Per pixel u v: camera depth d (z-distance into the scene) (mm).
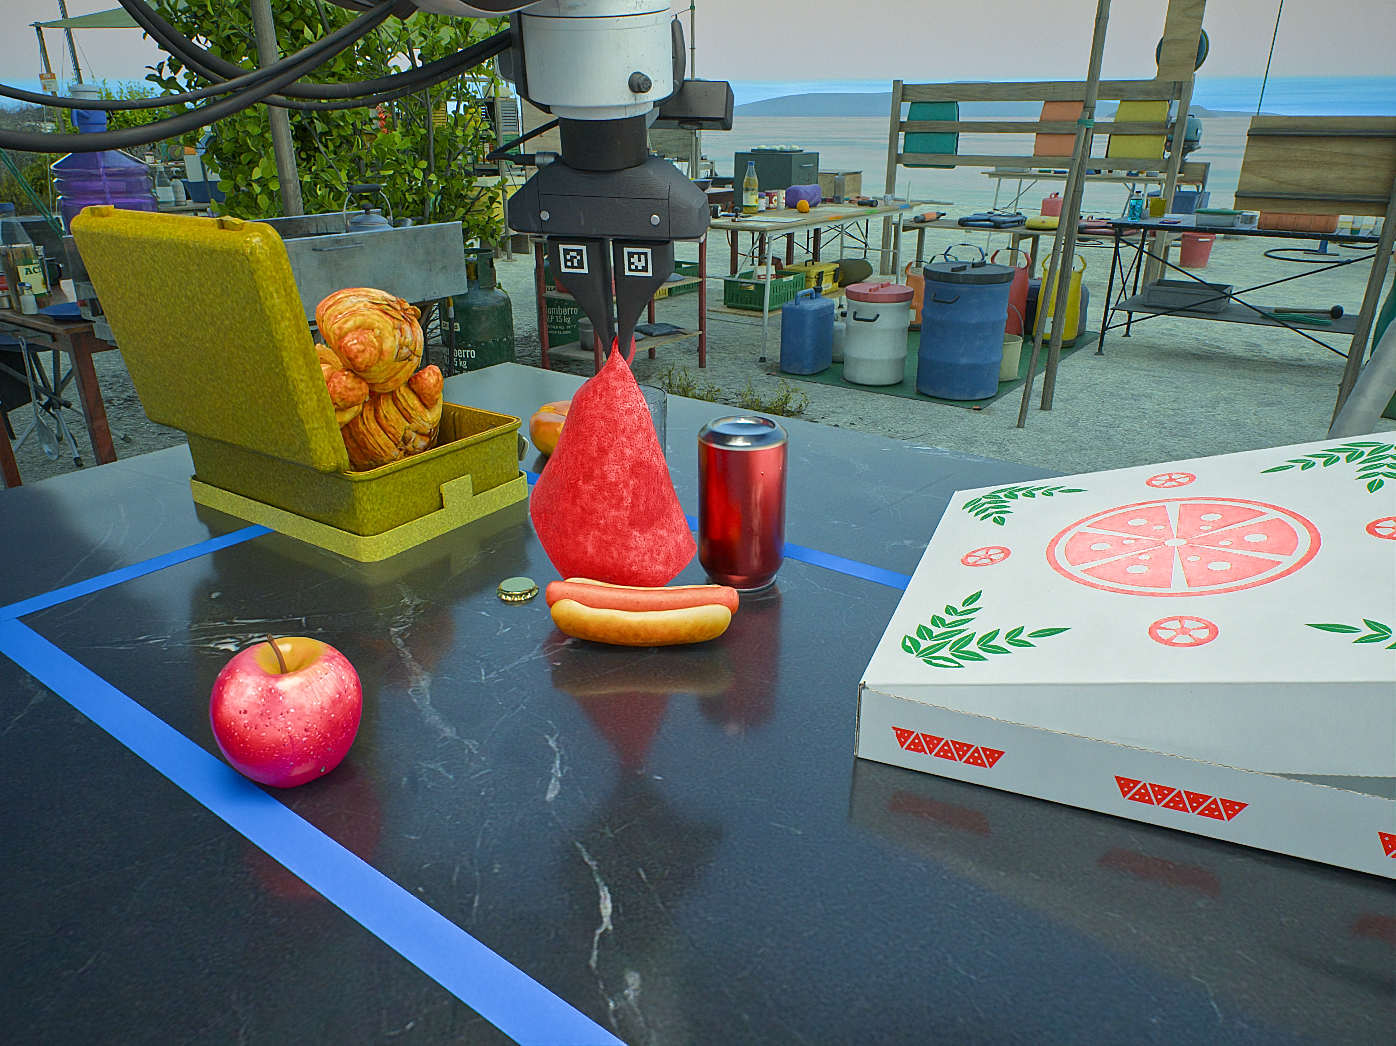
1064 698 480
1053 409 4448
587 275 644
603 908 437
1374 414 1228
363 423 867
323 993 395
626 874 457
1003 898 443
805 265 5869
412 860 465
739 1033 378
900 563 774
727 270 8459
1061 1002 391
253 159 4117
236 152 4130
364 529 773
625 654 643
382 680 613
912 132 7762
